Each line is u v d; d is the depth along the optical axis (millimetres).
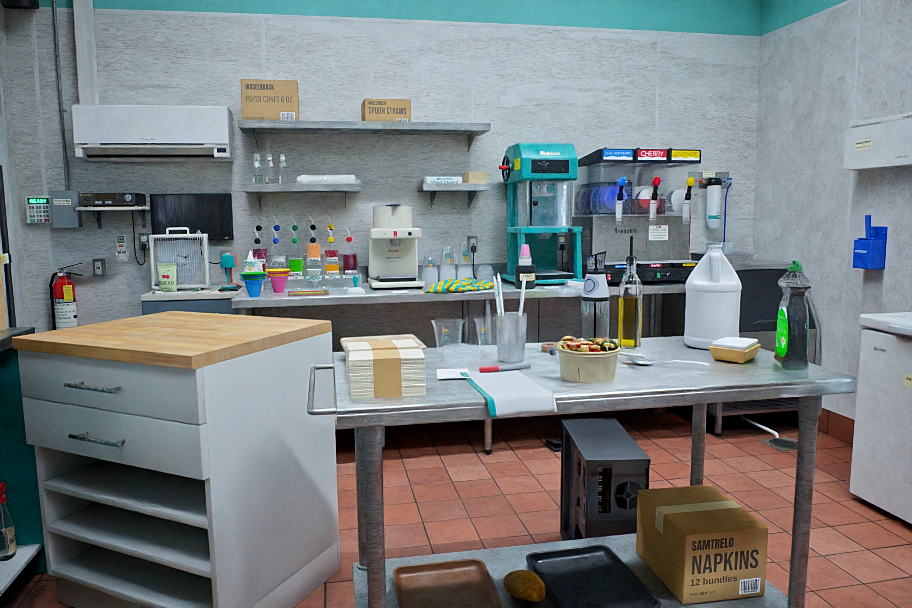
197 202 3805
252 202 3929
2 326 2280
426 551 2611
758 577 1794
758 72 4418
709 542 1757
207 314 2559
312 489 2301
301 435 2233
